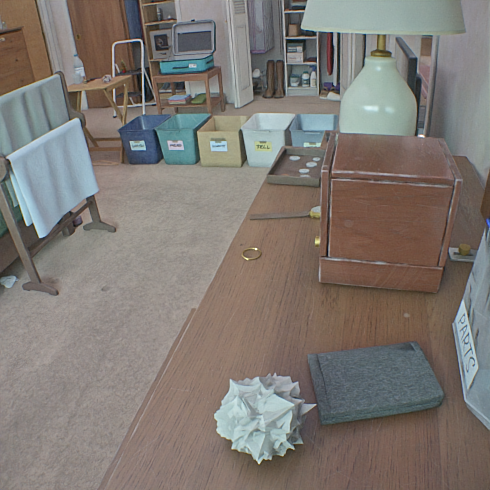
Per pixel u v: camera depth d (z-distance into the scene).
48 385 1.448
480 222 0.691
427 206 0.476
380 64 0.720
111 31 4.569
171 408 0.425
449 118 1.221
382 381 0.409
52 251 2.254
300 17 4.501
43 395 1.408
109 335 1.665
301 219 0.739
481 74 0.871
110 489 0.348
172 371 0.469
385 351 0.446
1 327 1.732
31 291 1.949
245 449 0.349
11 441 1.241
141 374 1.483
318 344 0.489
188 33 4.099
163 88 5.225
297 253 0.651
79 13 4.517
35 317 1.782
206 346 0.499
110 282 1.973
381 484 0.337
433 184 0.461
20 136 1.694
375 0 0.572
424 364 0.420
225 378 0.456
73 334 1.678
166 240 2.261
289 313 0.538
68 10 4.522
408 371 0.416
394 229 0.504
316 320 0.523
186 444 0.388
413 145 0.541
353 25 0.599
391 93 0.721
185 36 4.116
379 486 0.335
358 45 3.895
